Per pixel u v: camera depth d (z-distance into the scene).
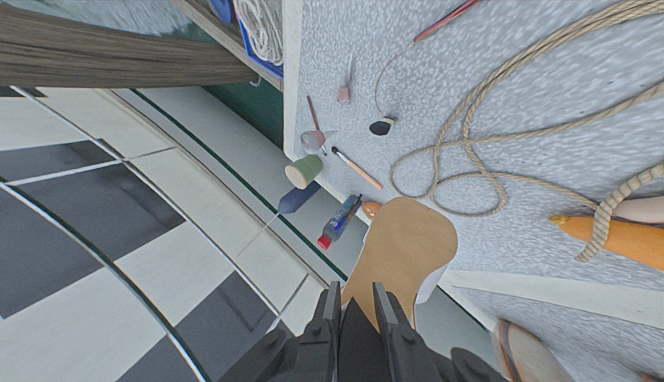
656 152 0.148
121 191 1.563
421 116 0.213
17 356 1.056
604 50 0.133
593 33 0.131
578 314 0.262
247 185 1.426
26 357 1.056
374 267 0.126
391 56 0.196
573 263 0.222
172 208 1.571
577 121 0.151
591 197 0.177
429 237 0.150
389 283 0.118
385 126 0.197
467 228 0.274
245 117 2.656
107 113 2.013
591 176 0.169
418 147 0.240
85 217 1.407
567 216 0.195
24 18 0.744
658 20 0.123
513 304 0.319
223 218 1.628
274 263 1.512
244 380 0.051
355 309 0.088
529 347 0.315
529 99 0.158
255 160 1.743
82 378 1.037
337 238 0.340
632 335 0.242
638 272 0.198
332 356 0.068
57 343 1.083
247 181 1.459
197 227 1.148
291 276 1.488
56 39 0.767
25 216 1.359
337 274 1.271
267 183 1.574
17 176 1.491
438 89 0.187
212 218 1.603
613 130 0.149
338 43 0.224
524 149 0.178
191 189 1.719
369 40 0.200
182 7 1.108
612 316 0.241
